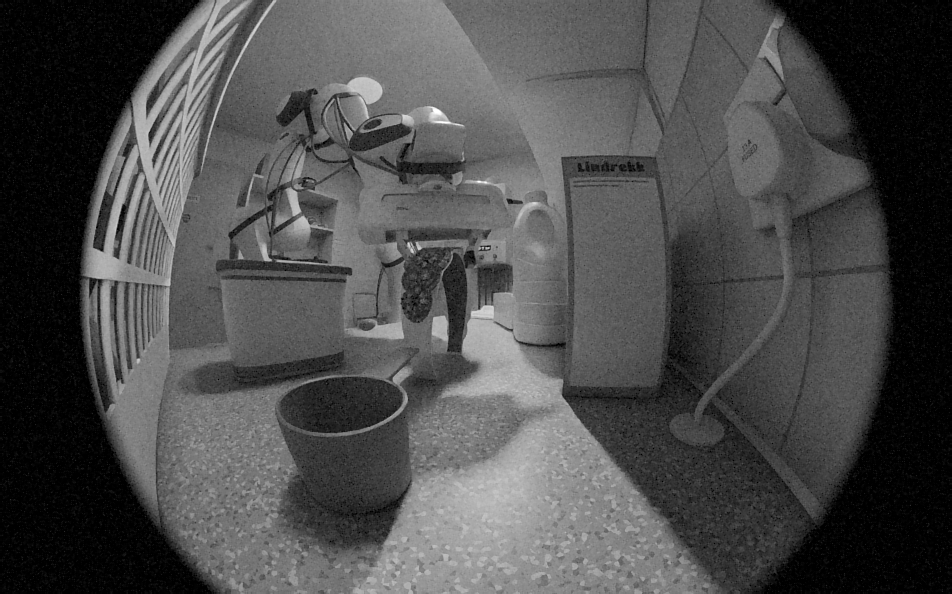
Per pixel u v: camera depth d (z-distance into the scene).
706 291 0.161
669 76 0.144
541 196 0.415
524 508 0.071
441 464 0.101
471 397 0.189
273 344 0.165
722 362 0.123
